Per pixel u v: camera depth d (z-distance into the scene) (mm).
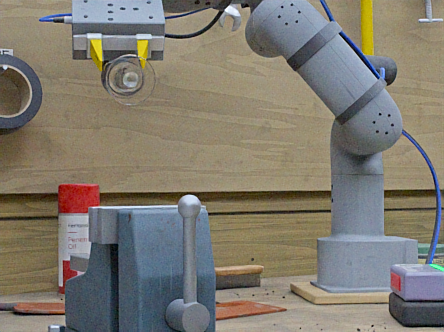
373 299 1270
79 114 1449
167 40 1526
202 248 822
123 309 814
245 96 1600
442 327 1058
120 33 1190
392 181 1761
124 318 812
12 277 1413
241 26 1597
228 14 1527
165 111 1523
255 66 1611
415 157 1790
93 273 883
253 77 1609
